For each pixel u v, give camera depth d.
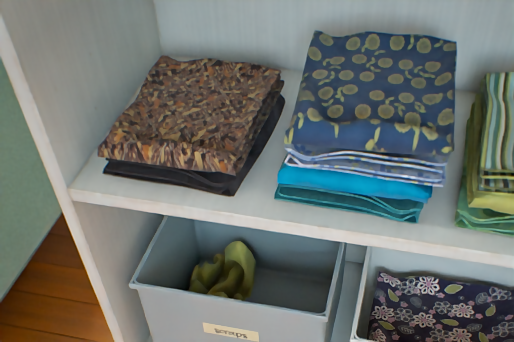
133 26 0.774
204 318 0.856
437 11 0.749
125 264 0.873
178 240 0.981
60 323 1.128
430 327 0.942
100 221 0.774
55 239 1.273
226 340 0.888
